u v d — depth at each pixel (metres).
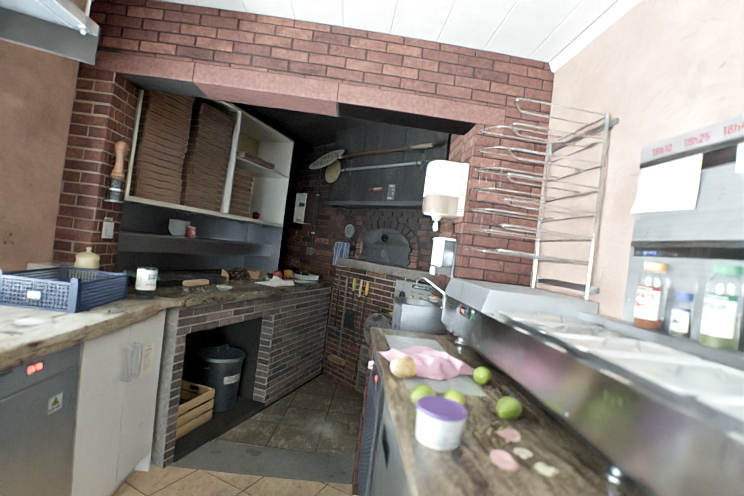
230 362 2.553
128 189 2.122
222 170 2.873
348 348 3.459
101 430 1.432
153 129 2.248
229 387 2.585
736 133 0.967
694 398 0.587
